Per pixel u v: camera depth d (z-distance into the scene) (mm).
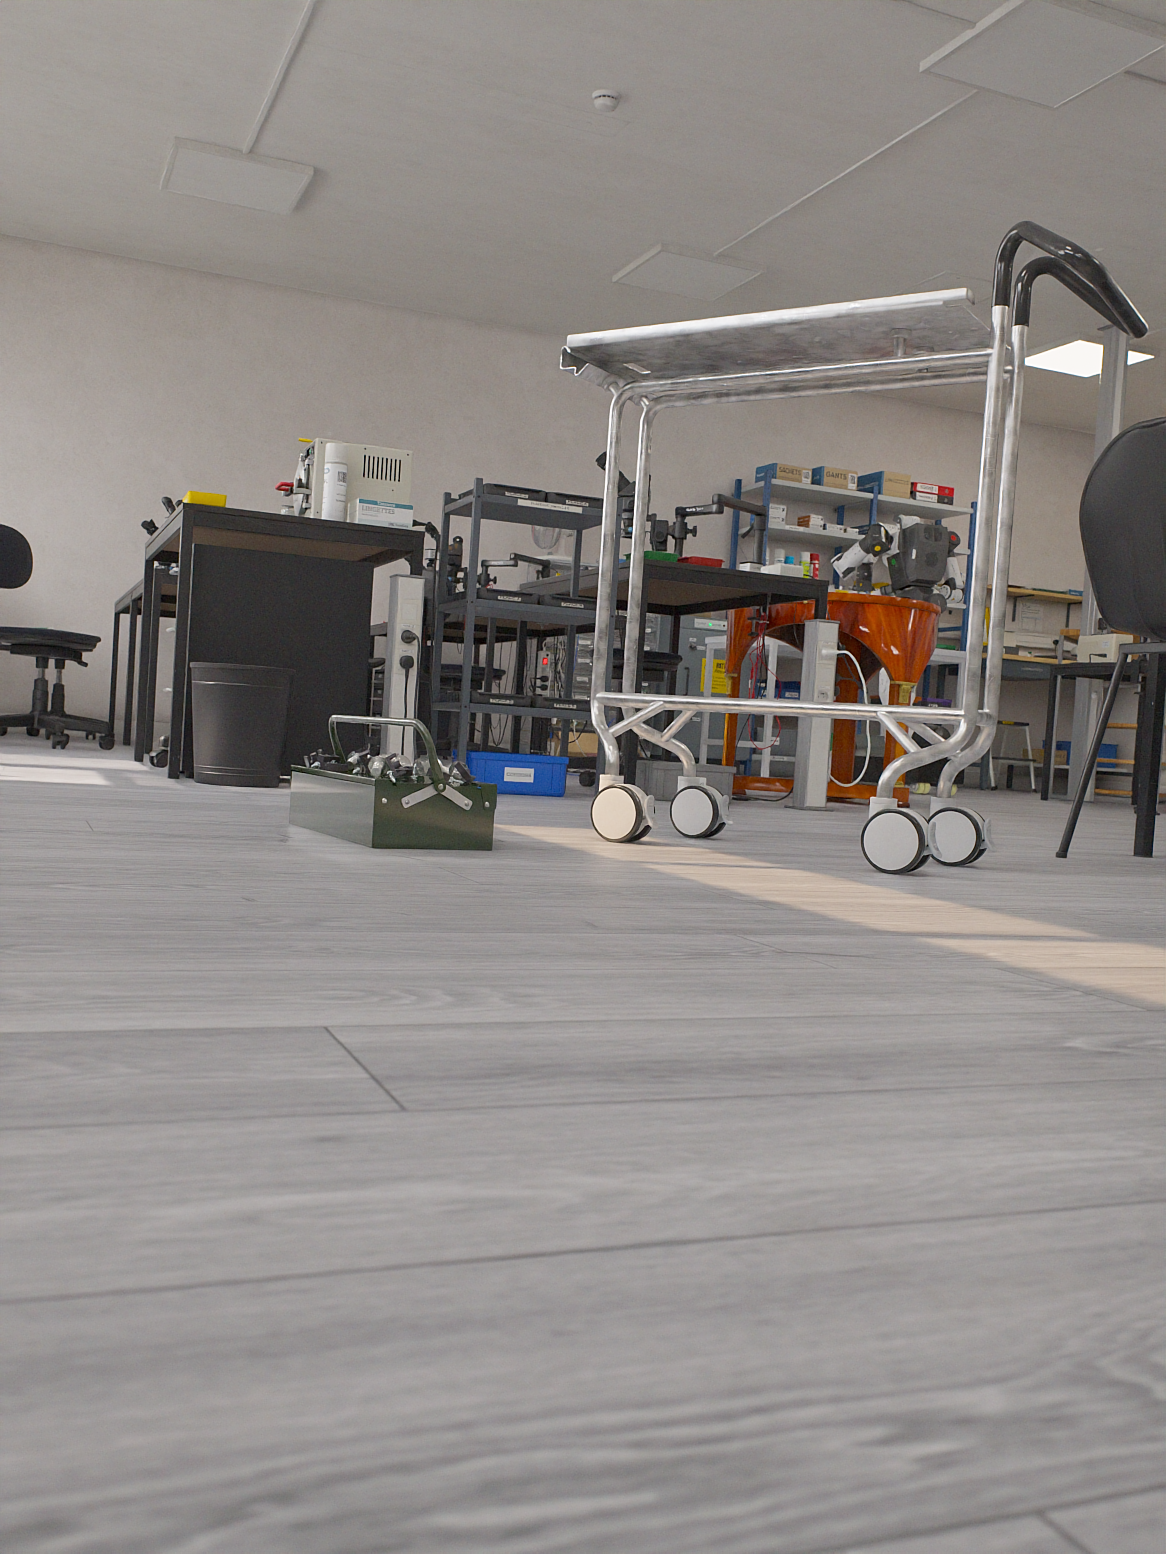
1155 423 2664
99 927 1192
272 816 2624
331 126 5783
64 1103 664
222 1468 353
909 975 1221
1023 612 10048
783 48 4894
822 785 4450
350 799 2191
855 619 5040
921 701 9322
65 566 7594
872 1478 369
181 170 6277
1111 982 1258
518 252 7152
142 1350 415
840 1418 401
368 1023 883
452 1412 390
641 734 2790
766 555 8818
